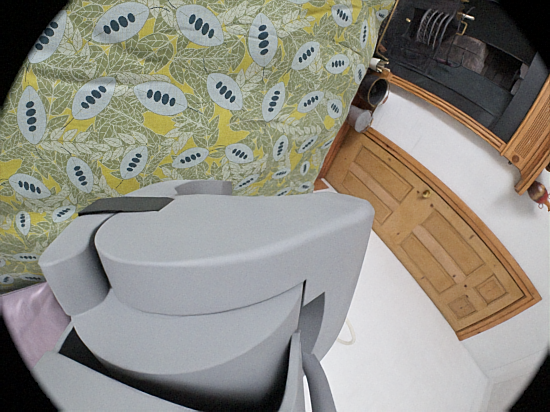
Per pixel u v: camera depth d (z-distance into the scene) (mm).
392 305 1185
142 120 248
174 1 150
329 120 505
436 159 1134
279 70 314
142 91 220
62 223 256
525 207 672
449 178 1083
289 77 339
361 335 981
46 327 255
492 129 755
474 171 927
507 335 735
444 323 1157
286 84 349
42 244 237
